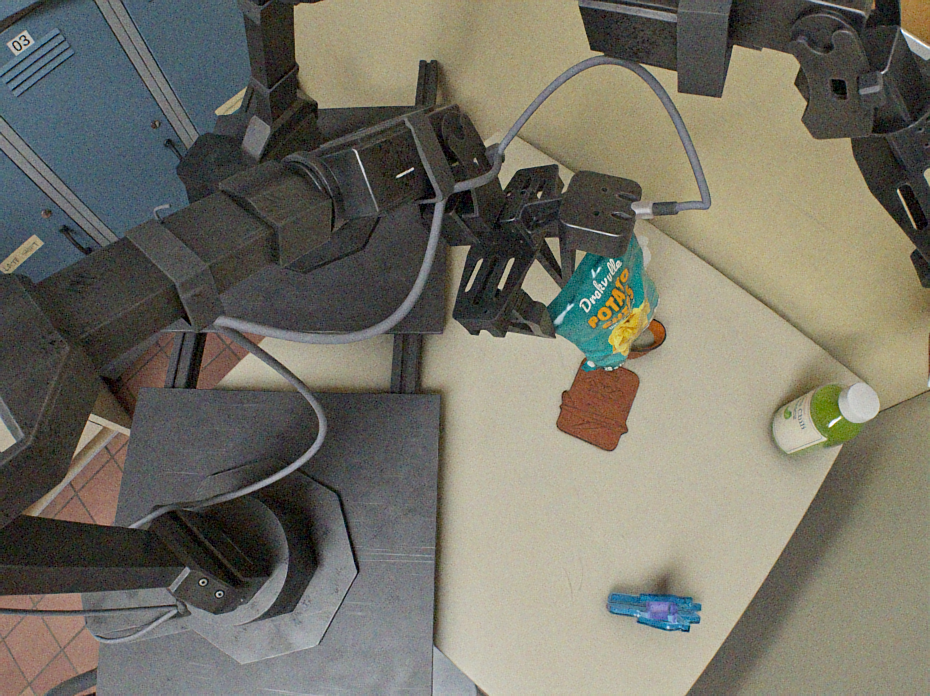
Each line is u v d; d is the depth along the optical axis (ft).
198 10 3.050
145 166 3.526
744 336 2.142
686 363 2.099
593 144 2.381
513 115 2.635
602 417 2.003
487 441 1.988
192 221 0.722
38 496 0.495
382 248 2.182
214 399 1.934
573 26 1.950
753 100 1.642
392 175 0.823
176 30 3.028
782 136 1.658
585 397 2.035
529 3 2.009
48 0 2.292
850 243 1.744
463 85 2.735
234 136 2.455
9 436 3.174
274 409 1.918
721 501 1.883
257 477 1.791
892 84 0.615
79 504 4.189
